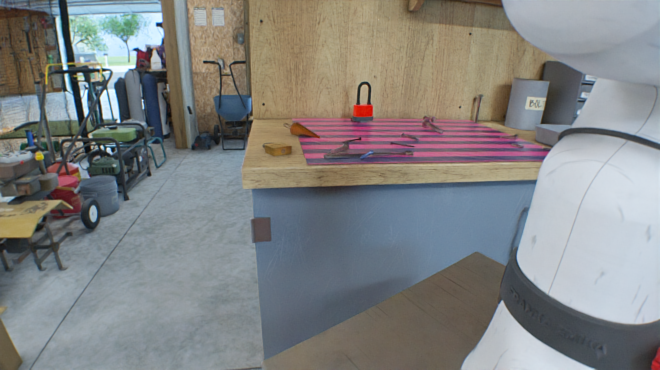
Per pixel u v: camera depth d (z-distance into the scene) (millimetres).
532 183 677
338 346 348
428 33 926
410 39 925
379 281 703
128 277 1672
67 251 1852
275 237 623
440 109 1018
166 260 1833
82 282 1606
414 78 969
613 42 119
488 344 278
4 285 1521
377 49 921
